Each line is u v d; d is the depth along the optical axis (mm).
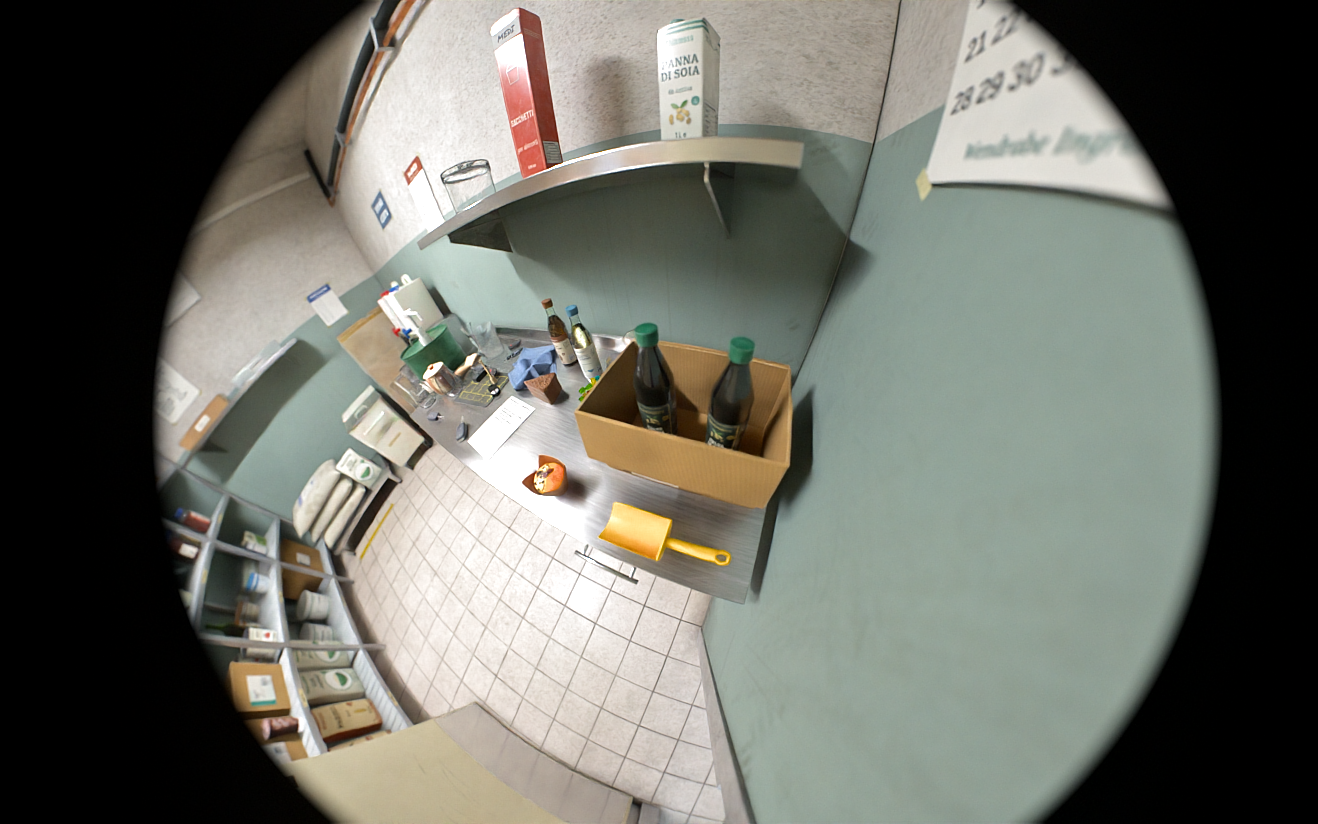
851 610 139
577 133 284
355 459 909
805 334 543
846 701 86
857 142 194
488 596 914
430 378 616
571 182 224
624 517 433
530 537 1163
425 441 1477
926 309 135
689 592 1023
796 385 637
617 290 623
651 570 378
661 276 551
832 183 268
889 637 90
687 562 387
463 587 914
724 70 158
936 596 74
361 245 636
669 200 390
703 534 420
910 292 157
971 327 88
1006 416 62
